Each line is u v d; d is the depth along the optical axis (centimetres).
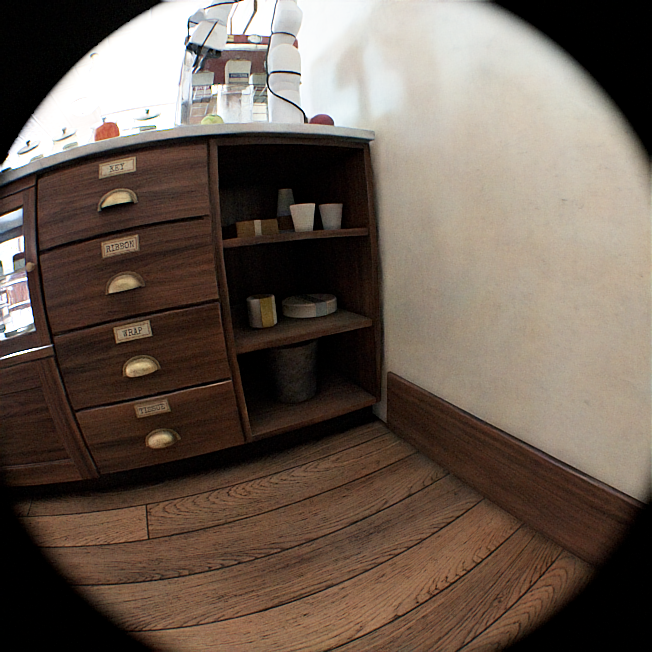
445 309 74.2
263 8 131.7
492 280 60.1
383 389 105.0
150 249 62.2
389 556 55.3
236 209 123.3
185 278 67.3
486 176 54.6
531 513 53.0
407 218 79.2
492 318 61.9
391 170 79.9
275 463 89.7
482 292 63.1
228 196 120.5
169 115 444.2
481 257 61.4
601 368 40.0
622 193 30.2
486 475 65.8
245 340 84.5
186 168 61.3
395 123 73.0
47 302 52.2
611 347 37.9
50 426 56.8
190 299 68.9
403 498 72.2
